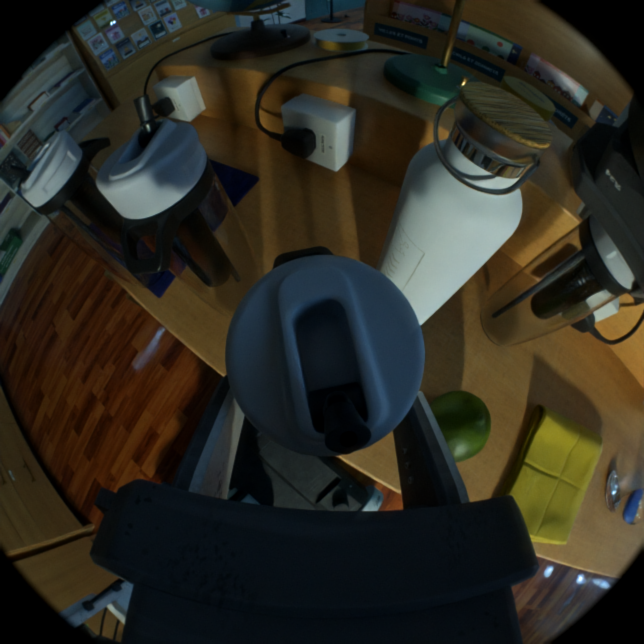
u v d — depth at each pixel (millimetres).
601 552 209
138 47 1022
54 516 705
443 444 87
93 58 805
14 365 1123
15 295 1261
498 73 989
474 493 271
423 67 264
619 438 268
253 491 837
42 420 1039
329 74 286
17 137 856
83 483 961
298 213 371
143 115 115
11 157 863
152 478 991
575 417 286
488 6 721
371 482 992
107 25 720
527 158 87
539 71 922
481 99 84
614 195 73
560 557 225
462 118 92
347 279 93
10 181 1014
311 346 104
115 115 496
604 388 294
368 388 85
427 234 150
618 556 193
